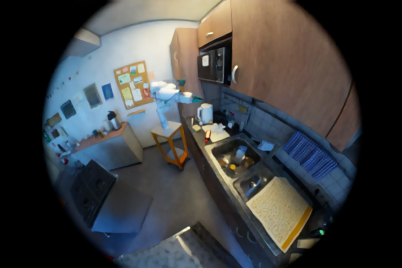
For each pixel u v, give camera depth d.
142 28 0.690
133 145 1.528
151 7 0.375
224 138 0.908
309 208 0.227
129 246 0.395
